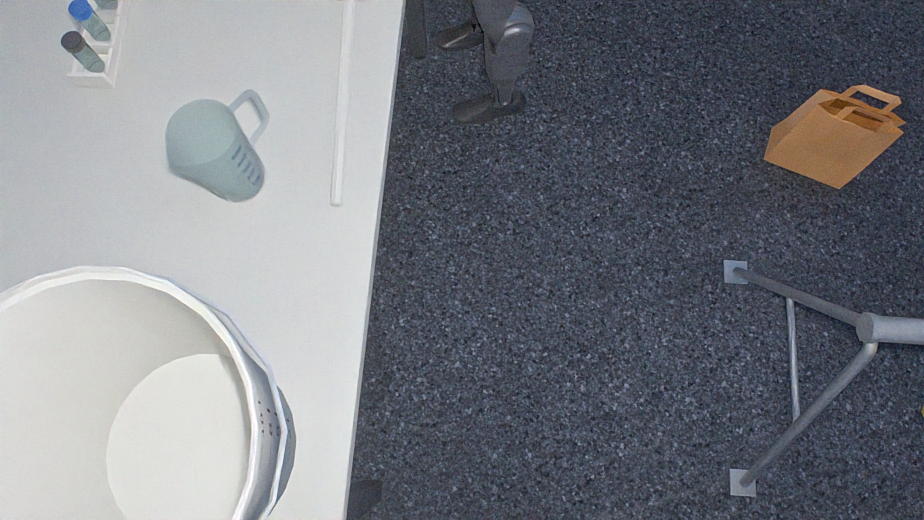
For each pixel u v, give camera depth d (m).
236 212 0.818
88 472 0.697
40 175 0.831
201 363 0.763
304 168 0.835
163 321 0.645
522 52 1.516
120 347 0.677
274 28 0.891
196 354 0.765
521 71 1.613
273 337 0.776
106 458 0.733
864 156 1.607
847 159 1.640
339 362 0.768
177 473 0.729
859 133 1.526
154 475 0.729
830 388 1.183
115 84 0.867
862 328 1.030
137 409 0.748
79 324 0.603
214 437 0.740
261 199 0.823
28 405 0.613
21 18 0.896
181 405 0.750
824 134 1.584
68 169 0.834
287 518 0.721
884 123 1.521
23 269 0.797
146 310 0.613
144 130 0.849
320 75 0.871
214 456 0.735
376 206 0.821
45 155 0.839
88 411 0.698
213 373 0.760
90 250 0.804
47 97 0.862
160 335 0.686
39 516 0.604
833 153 1.640
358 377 0.765
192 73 0.872
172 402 0.751
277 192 0.826
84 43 0.812
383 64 0.876
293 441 0.717
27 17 0.896
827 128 1.559
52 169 0.834
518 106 1.779
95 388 0.694
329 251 0.805
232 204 0.821
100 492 0.704
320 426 0.748
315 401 0.756
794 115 1.667
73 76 0.838
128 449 0.736
